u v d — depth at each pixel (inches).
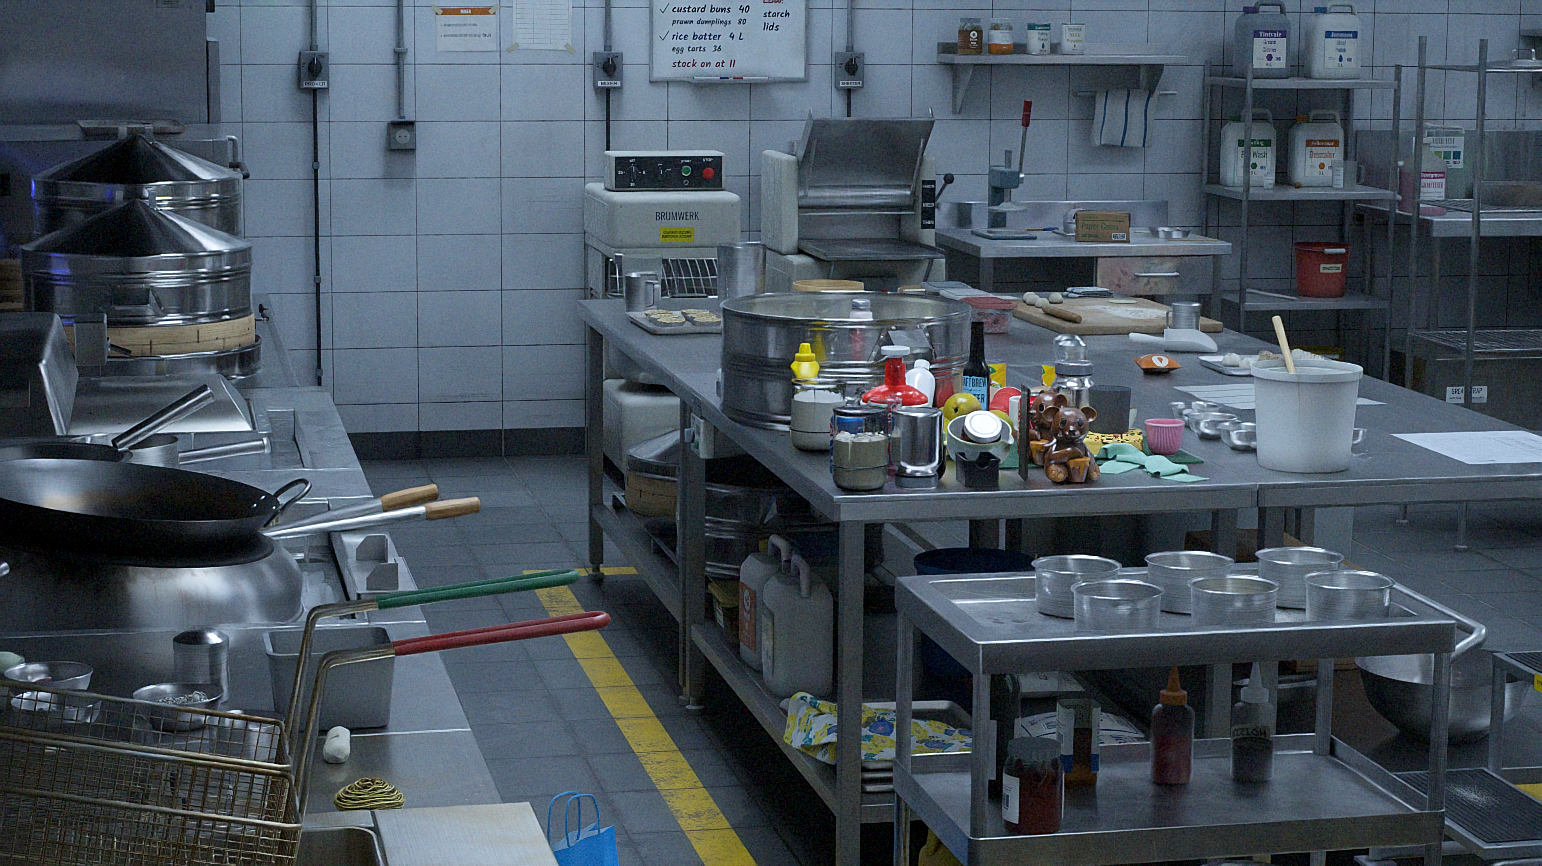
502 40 393.84
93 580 157.51
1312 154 413.27
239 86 387.17
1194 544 265.28
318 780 127.74
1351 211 424.77
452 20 391.88
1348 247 412.16
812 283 319.13
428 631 156.96
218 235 255.90
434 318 397.85
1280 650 159.52
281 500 195.55
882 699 233.72
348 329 395.52
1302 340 426.30
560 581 107.23
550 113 396.85
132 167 275.73
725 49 400.36
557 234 399.72
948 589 171.66
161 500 175.17
